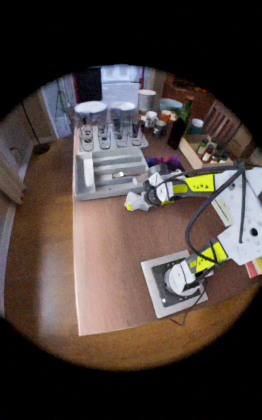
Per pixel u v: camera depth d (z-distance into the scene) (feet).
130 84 12.868
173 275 1.297
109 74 12.101
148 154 2.745
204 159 2.614
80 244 1.819
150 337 3.138
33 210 4.938
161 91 5.797
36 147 6.823
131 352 2.959
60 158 6.378
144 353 2.942
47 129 6.532
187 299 1.411
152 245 1.822
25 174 5.877
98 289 1.557
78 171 2.466
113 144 2.894
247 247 0.509
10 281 3.709
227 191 0.548
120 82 13.102
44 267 3.965
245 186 0.448
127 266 1.689
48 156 6.474
